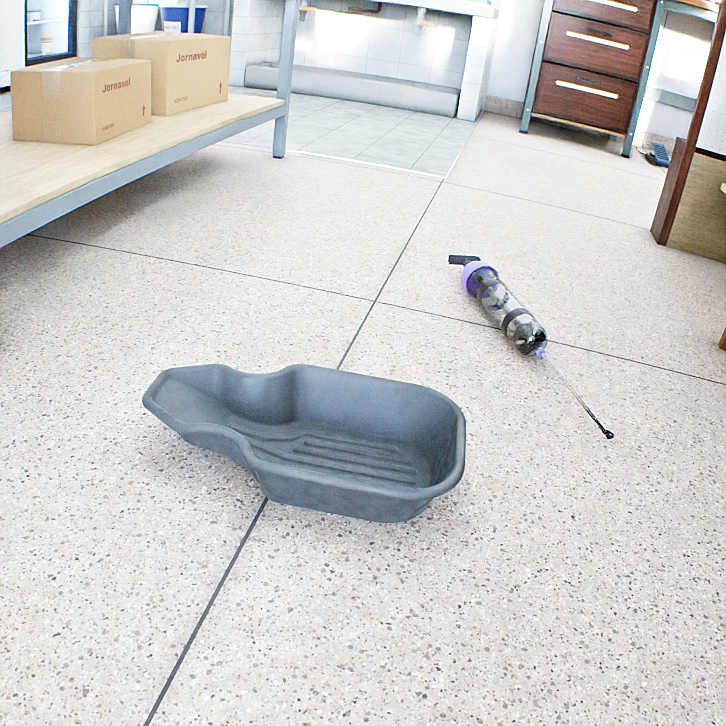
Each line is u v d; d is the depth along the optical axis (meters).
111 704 0.497
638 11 2.718
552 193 2.152
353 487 0.672
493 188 2.079
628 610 0.658
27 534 0.639
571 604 0.660
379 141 2.463
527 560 0.710
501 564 0.701
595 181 2.457
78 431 0.795
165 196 1.616
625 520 0.784
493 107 3.699
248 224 1.495
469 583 0.673
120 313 1.066
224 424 0.811
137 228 1.405
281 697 0.532
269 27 3.503
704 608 0.667
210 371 0.824
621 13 2.745
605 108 3.010
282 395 0.840
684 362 1.187
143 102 1.417
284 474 0.676
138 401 0.866
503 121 3.456
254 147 2.167
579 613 0.650
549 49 2.927
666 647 0.617
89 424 0.810
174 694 0.517
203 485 0.747
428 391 0.840
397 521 0.732
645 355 1.187
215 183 1.753
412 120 3.003
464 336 1.147
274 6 3.475
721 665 0.599
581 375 1.085
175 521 0.693
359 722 0.521
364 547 0.700
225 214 1.539
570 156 2.845
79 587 0.595
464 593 0.660
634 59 2.846
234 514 0.715
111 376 0.908
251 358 0.996
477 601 0.653
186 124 1.494
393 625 0.615
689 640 0.626
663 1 2.662
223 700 0.521
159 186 1.686
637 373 1.120
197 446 0.755
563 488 0.825
